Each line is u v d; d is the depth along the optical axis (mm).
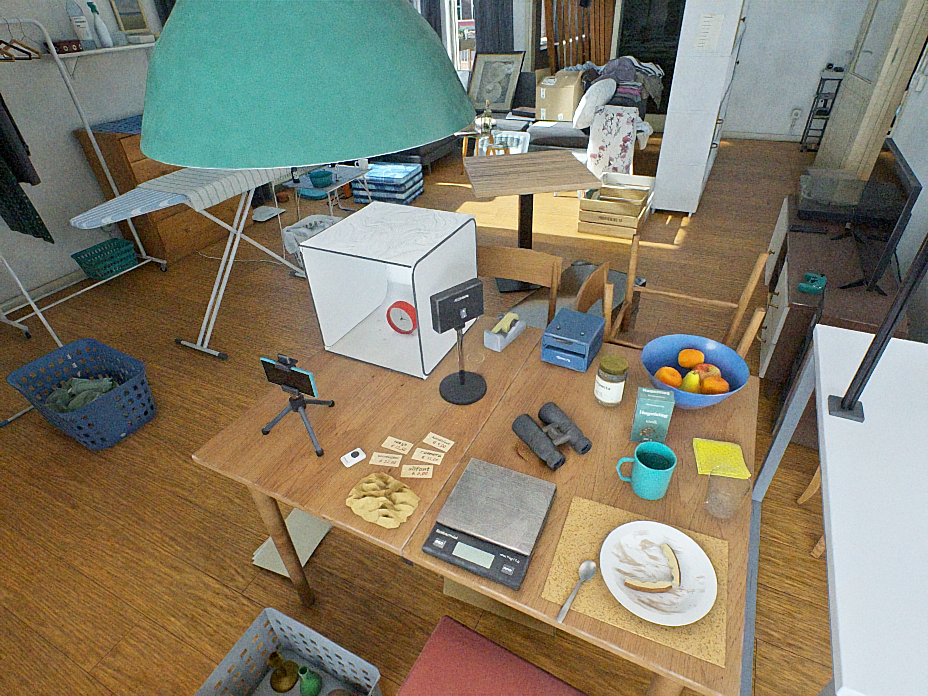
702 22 3460
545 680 1060
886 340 957
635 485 1063
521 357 1486
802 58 5439
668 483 1043
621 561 945
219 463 1201
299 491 1123
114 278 3743
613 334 1713
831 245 2502
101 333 3126
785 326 2154
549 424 1213
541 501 1033
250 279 3631
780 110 5764
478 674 1075
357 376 1448
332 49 401
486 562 941
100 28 3372
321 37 400
